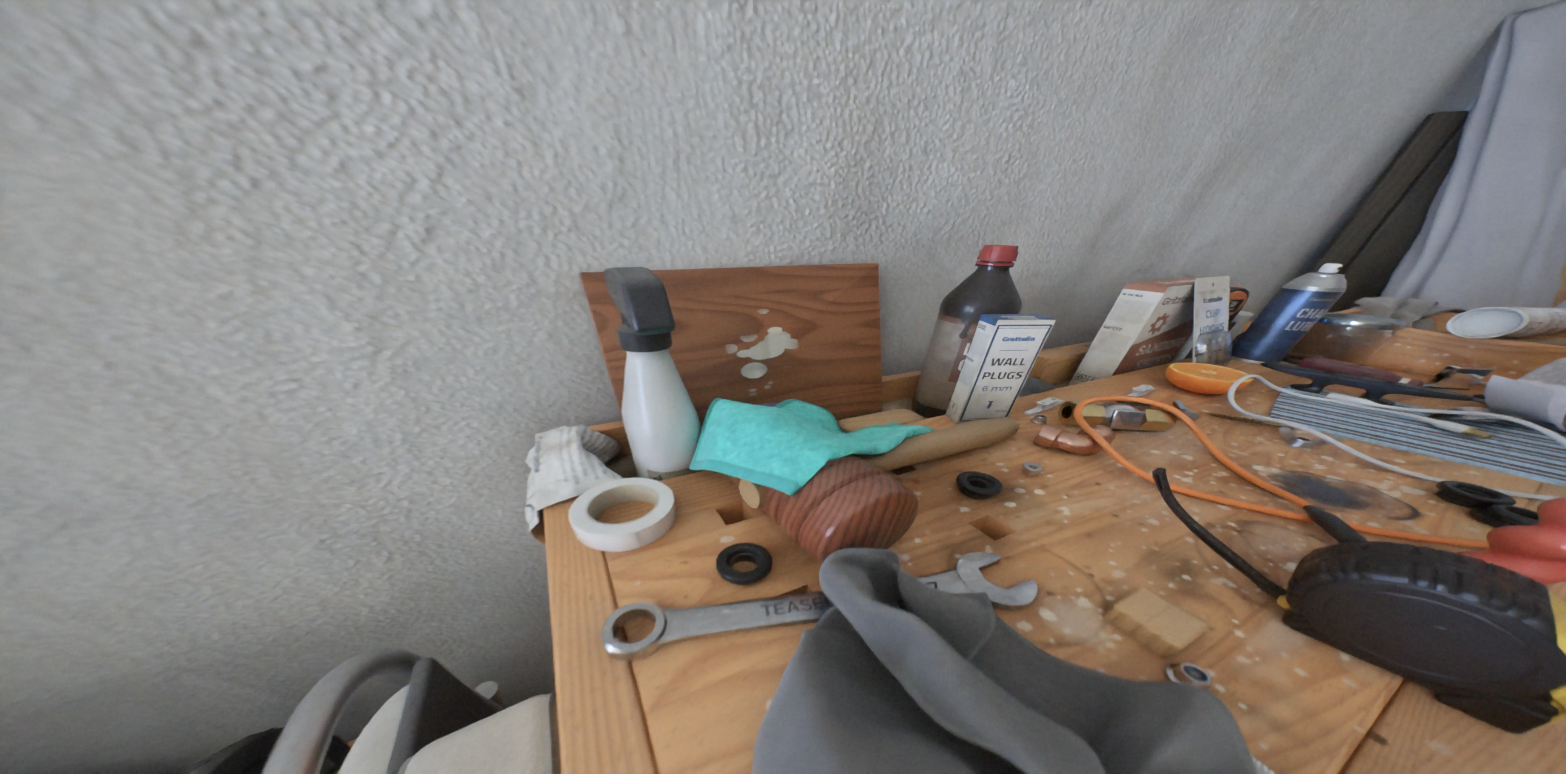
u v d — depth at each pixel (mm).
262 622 401
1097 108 466
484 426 377
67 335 243
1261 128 611
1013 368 361
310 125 236
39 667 341
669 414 287
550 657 631
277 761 208
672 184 329
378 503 379
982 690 123
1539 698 149
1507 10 711
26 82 193
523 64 258
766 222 378
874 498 198
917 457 296
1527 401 381
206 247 246
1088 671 168
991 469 326
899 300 510
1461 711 164
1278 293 563
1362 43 597
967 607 184
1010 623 199
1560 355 473
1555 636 142
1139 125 506
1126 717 141
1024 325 335
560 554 237
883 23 328
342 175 253
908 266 483
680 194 335
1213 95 531
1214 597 214
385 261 284
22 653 330
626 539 234
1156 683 145
